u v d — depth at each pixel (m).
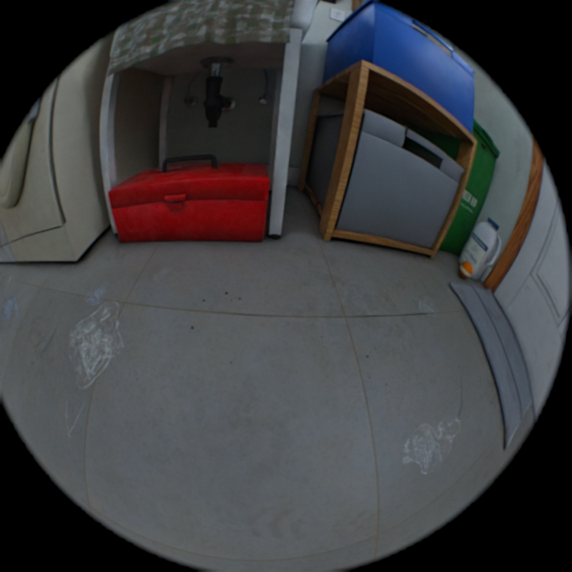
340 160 0.377
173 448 0.146
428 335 0.308
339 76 0.286
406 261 0.504
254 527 0.077
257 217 0.416
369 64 0.173
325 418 0.201
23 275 0.240
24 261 0.284
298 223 0.564
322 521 0.084
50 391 0.112
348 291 0.377
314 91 0.513
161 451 0.138
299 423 0.196
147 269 0.356
